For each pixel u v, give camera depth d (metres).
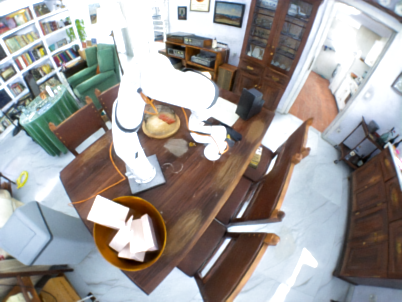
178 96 0.319
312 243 1.078
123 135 0.468
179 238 0.557
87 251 0.918
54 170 1.433
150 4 3.671
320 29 1.086
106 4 2.606
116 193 0.657
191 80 0.304
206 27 2.051
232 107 1.109
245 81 2.018
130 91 0.342
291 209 1.335
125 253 0.437
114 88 0.963
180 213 0.626
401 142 0.858
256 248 0.408
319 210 1.302
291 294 0.775
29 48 1.553
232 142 0.746
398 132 0.914
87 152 0.792
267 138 1.946
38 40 1.533
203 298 0.371
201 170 0.769
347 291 0.615
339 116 1.631
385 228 0.532
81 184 0.661
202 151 0.843
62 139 0.746
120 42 3.714
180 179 0.732
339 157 1.799
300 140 0.736
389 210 0.579
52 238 0.541
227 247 0.644
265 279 0.914
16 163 1.376
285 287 0.834
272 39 1.361
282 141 1.929
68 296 0.492
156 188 0.694
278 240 0.372
